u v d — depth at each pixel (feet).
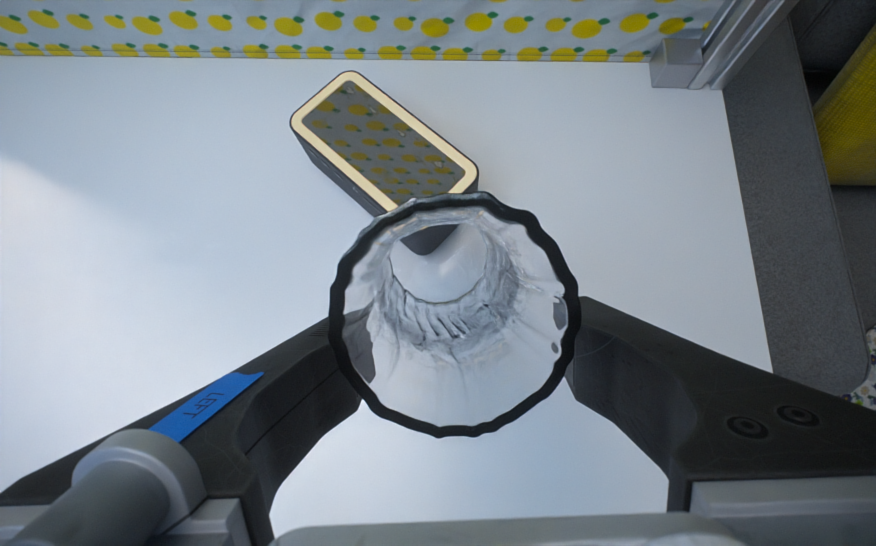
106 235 1.440
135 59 1.670
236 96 1.597
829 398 0.237
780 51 1.990
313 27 1.498
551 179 1.440
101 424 1.252
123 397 1.273
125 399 1.271
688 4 1.341
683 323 1.276
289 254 1.393
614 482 1.153
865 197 2.297
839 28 2.050
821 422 0.219
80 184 1.506
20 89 1.647
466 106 1.543
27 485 0.221
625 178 1.430
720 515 0.179
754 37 1.299
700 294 1.301
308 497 1.171
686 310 1.288
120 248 1.424
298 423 0.340
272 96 1.590
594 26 1.436
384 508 1.156
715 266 1.326
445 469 1.179
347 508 1.159
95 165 1.528
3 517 0.204
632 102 1.521
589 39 1.488
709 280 1.313
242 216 1.442
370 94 1.329
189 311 1.347
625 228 1.376
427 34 1.503
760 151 1.835
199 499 0.198
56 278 1.399
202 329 1.328
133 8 1.460
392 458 1.193
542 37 1.490
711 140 1.462
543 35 1.482
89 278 1.395
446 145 1.260
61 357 1.318
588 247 1.361
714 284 1.309
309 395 0.354
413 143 1.271
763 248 1.710
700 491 0.185
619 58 1.563
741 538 0.169
